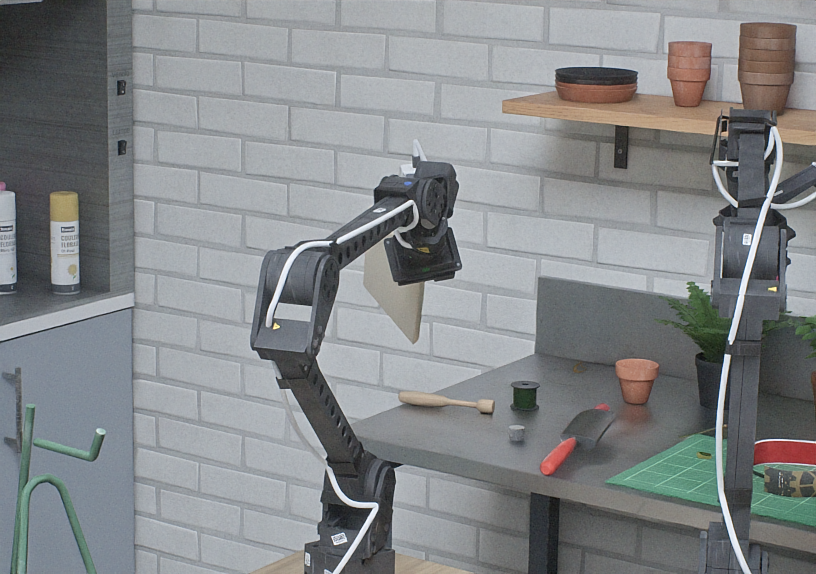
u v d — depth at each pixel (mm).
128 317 4241
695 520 2885
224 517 4237
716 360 3371
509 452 3121
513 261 3747
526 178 3702
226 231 4109
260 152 4026
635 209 3591
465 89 3744
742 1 3416
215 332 4167
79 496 4187
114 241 4168
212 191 4110
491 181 3743
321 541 2816
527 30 3650
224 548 4250
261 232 4058
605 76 3378
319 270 2546
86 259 4199
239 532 4223
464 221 3792
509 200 3729
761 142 2726
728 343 2387
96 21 4078
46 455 4089
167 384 4266
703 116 3263
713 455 3118
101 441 1677
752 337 2389
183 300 4200
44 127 4203
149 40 4137
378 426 3244
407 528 3979
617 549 3723
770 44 3234
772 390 3475
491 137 3730
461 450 3126
